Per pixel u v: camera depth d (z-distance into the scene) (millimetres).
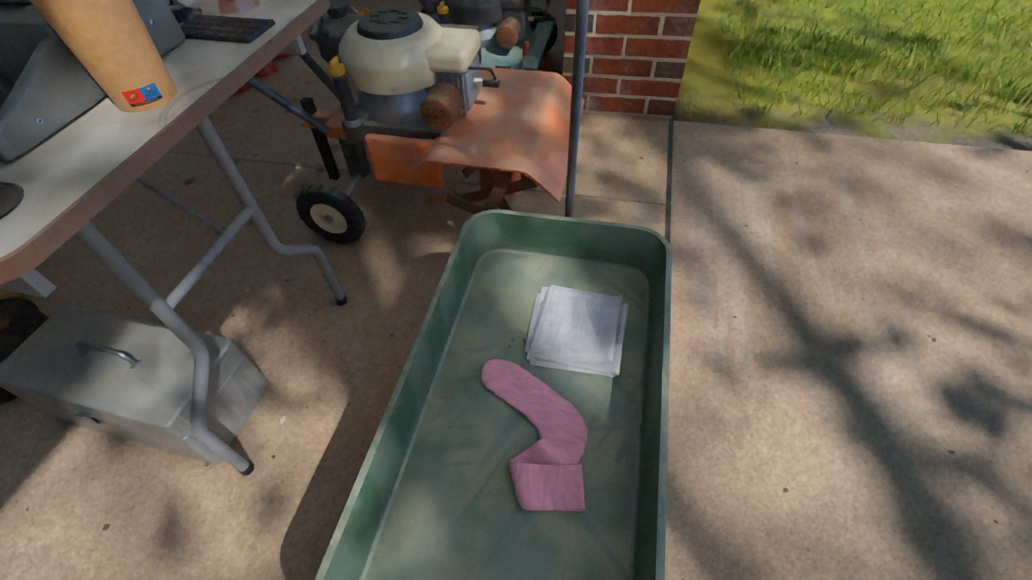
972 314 1200
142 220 1585
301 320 1283
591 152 1693
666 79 1699
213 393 991
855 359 1133
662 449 673
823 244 1370
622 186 1566
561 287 993
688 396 1091
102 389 956
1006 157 1583
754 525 917
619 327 905
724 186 1549
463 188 1603
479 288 1006
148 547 943
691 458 1002
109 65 489
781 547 892
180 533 957
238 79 593
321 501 982
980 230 1380
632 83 1734
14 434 1115
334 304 1313
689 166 1621
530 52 1860
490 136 1187
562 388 849
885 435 1016
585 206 1513
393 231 1487
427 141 1194
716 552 891
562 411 812
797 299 1251
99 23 463
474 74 1194
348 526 640
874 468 974
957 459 979
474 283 1015
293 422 1097
